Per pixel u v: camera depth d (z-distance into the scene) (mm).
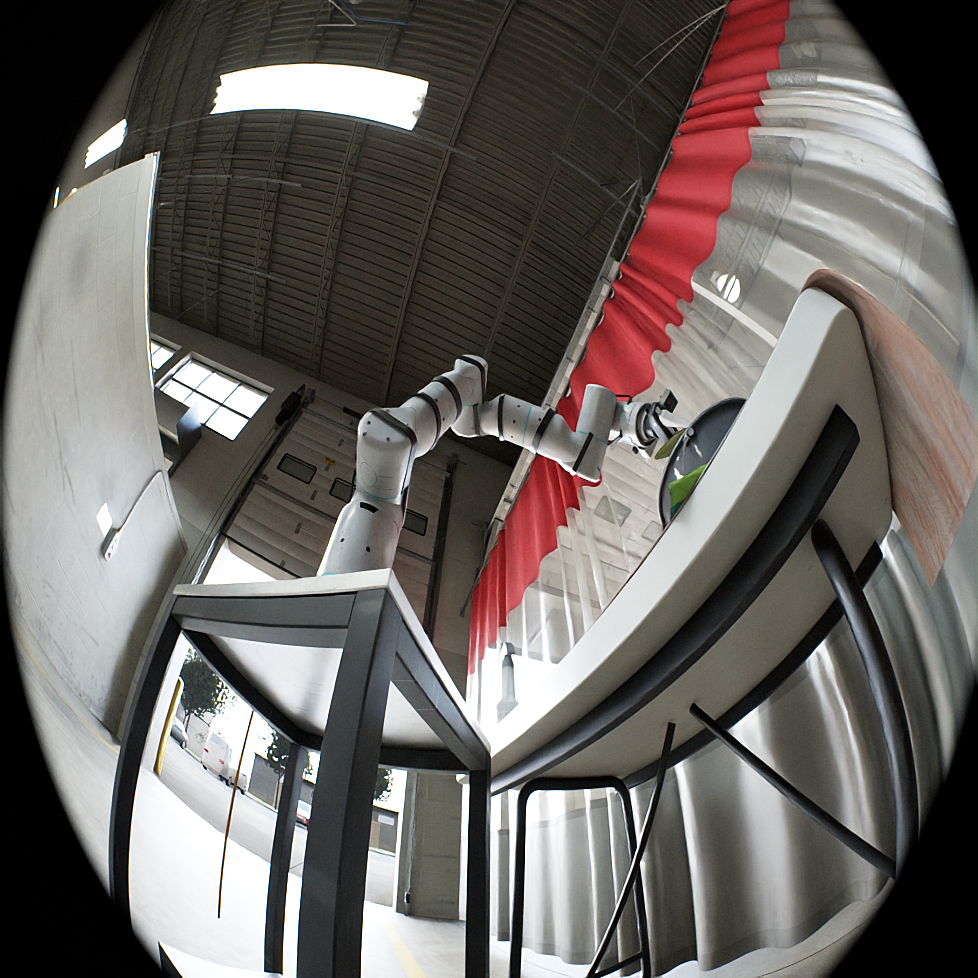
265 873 1156
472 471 6052
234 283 4445
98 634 894
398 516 635
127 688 1231
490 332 5323
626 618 306
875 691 87
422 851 2167
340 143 3527
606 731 364
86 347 610
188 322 4570
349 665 194
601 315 2299
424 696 273
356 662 195
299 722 467
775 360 185
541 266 4790
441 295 4993
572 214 4335
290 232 4193
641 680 323
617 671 333
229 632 251
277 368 5274
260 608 245
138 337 1221
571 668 372
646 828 399
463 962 844
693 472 261
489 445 6497
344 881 103
